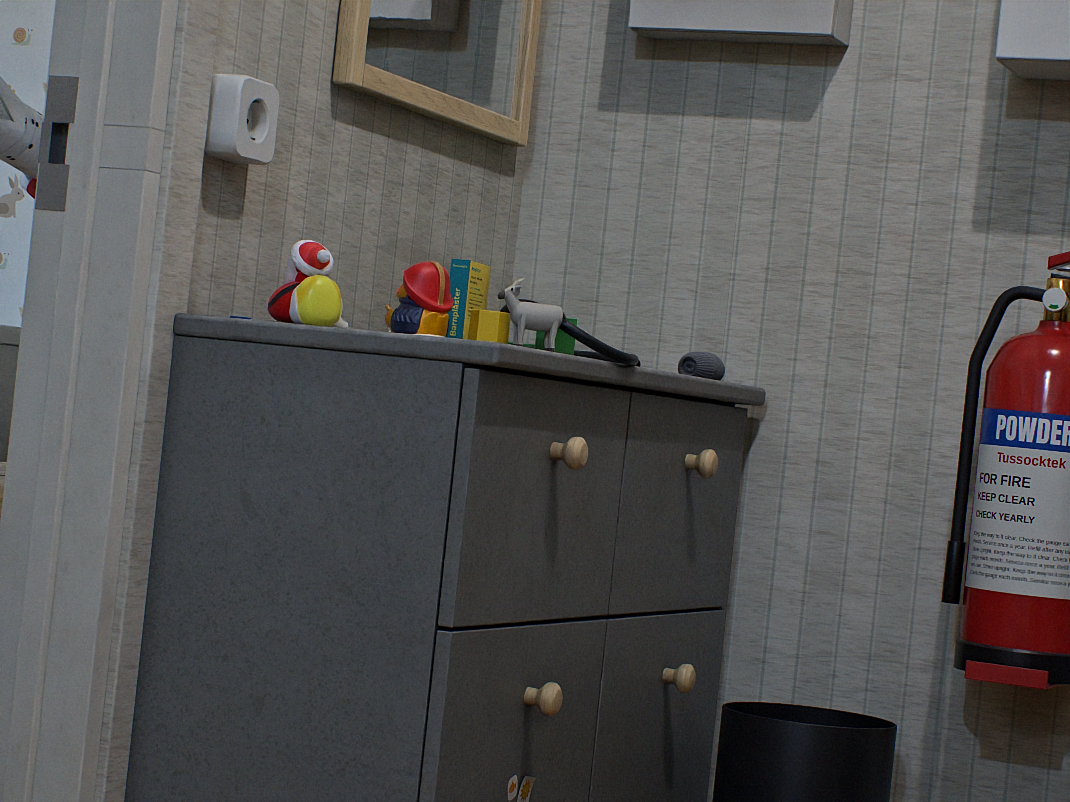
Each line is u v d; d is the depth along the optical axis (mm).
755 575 3072
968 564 2836
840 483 3036
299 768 2385
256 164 2550
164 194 2428
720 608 3087
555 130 3203
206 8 2460
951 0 3011
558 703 2498
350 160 2786
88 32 2426
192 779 2429
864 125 3045
